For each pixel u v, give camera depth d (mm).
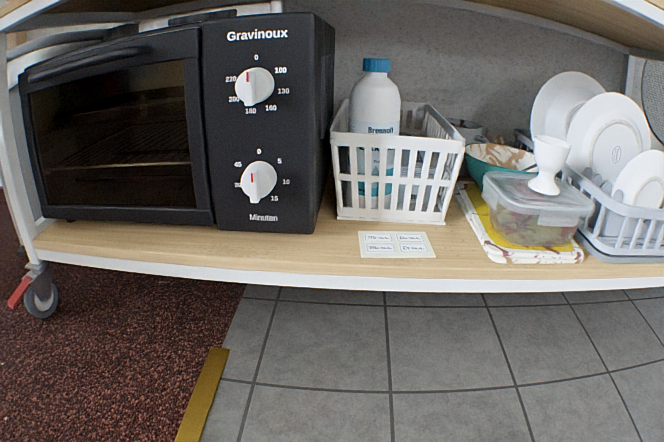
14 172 367
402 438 350
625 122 436
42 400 321
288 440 345
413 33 668
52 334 430
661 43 395
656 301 530
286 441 344
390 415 379
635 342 444
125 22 600
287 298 564
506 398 390
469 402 390
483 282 408
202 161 384
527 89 703
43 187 408
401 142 429
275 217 415
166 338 466
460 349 471
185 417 353
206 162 390
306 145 374
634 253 393
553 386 396
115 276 583
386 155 439
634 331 467
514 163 590
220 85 345
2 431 252
